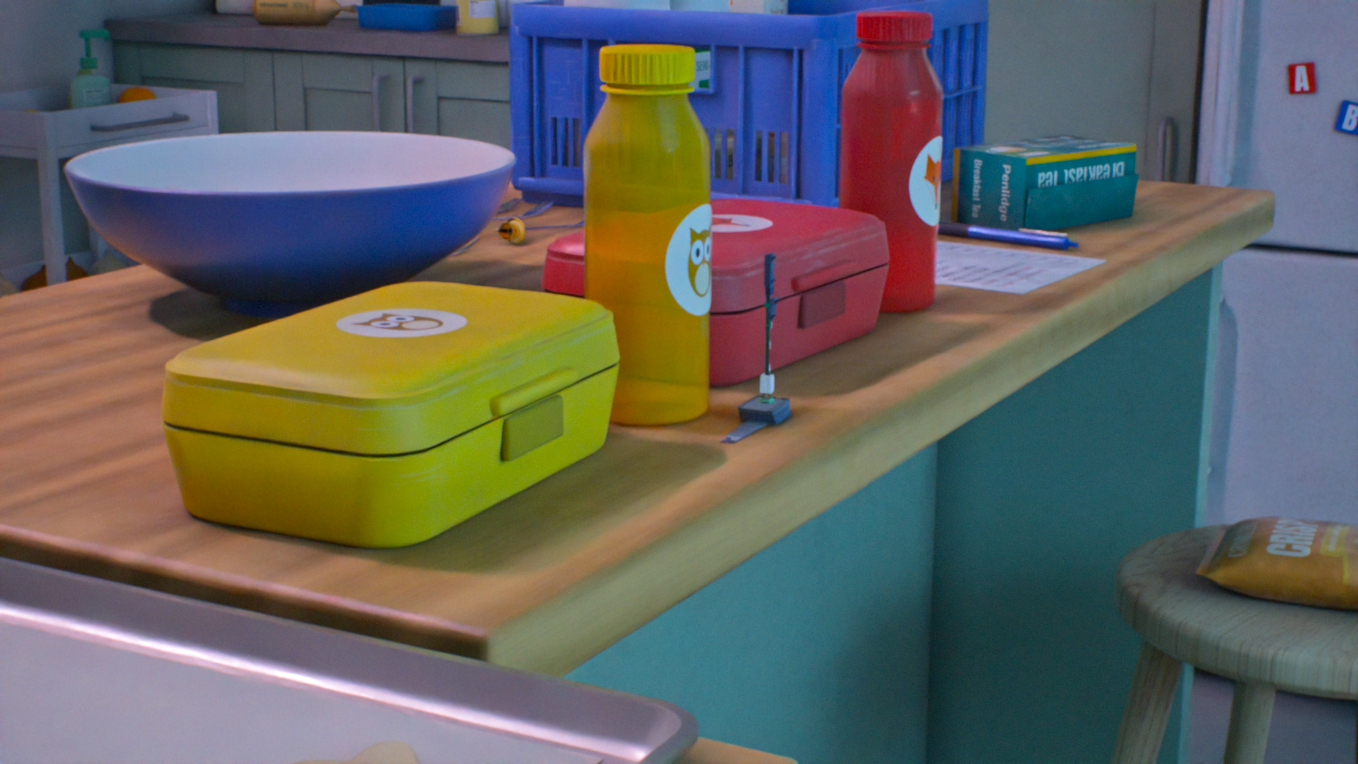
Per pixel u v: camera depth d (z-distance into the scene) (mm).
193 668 737
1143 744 1589
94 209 1237
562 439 952
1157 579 1592
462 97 3549
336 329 923
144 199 1196
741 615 1651
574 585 812
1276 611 1529
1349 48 2726
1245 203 1767
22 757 662
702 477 956
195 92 3691
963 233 1588
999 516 1988
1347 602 1517
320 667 735
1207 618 1509
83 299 1346
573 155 1714
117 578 848
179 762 659
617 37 1662
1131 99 2991
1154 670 1576
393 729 685
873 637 1915
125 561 844
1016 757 2035
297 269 1218
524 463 923
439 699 710
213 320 1285
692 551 895
